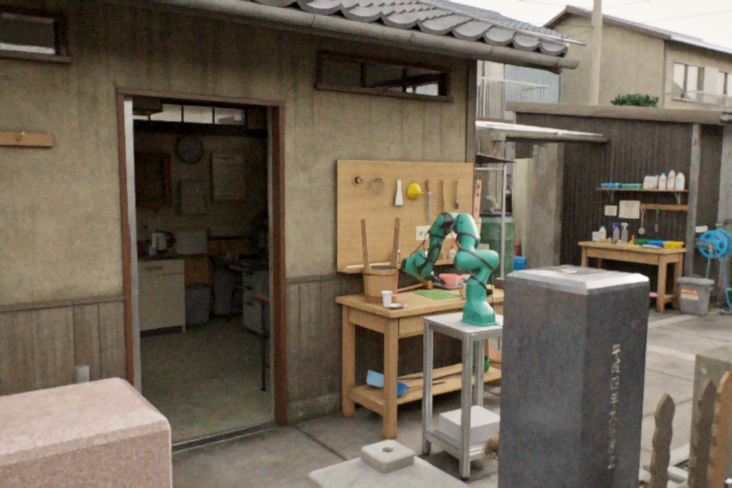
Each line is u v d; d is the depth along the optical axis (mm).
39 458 850
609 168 8613
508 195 9922
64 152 3199
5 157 3052
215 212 7156
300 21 3126
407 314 3809
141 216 6689
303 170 3998
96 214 3314
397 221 4096
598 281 1569
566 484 1598
